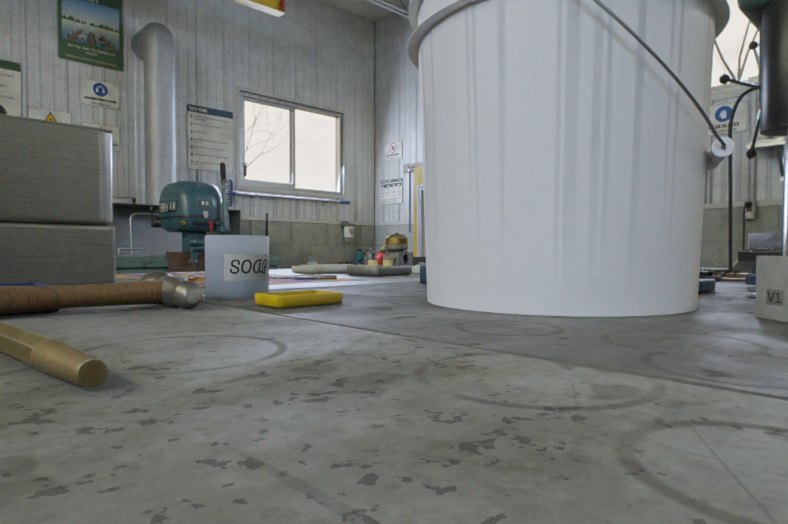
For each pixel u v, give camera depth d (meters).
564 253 0.433
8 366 0.244
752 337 0.331
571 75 0.423
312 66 4.942
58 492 0.117
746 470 0.129
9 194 0.586
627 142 0.425
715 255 3.236
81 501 0.113
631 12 0.418
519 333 0.345
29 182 0.599
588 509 0.110
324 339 0.320
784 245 1.159
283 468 0.130
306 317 0.427
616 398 0.193
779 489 0.119
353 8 5.128
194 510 0.109
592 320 0.411
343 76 5.189
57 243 0.619
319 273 1.239
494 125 0.451
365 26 5.369
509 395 0.196
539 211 0.437
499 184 0.451
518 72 0.437
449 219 0.495
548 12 0.425
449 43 0.481
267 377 0.224
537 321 0.405
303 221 4.902
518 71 0.437
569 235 0.432
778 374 0.231
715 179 3.234
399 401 0.188
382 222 5.414
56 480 0.123
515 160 0.443
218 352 0.279
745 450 0.142
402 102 5.184
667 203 0.439
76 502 0.112
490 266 0.461
